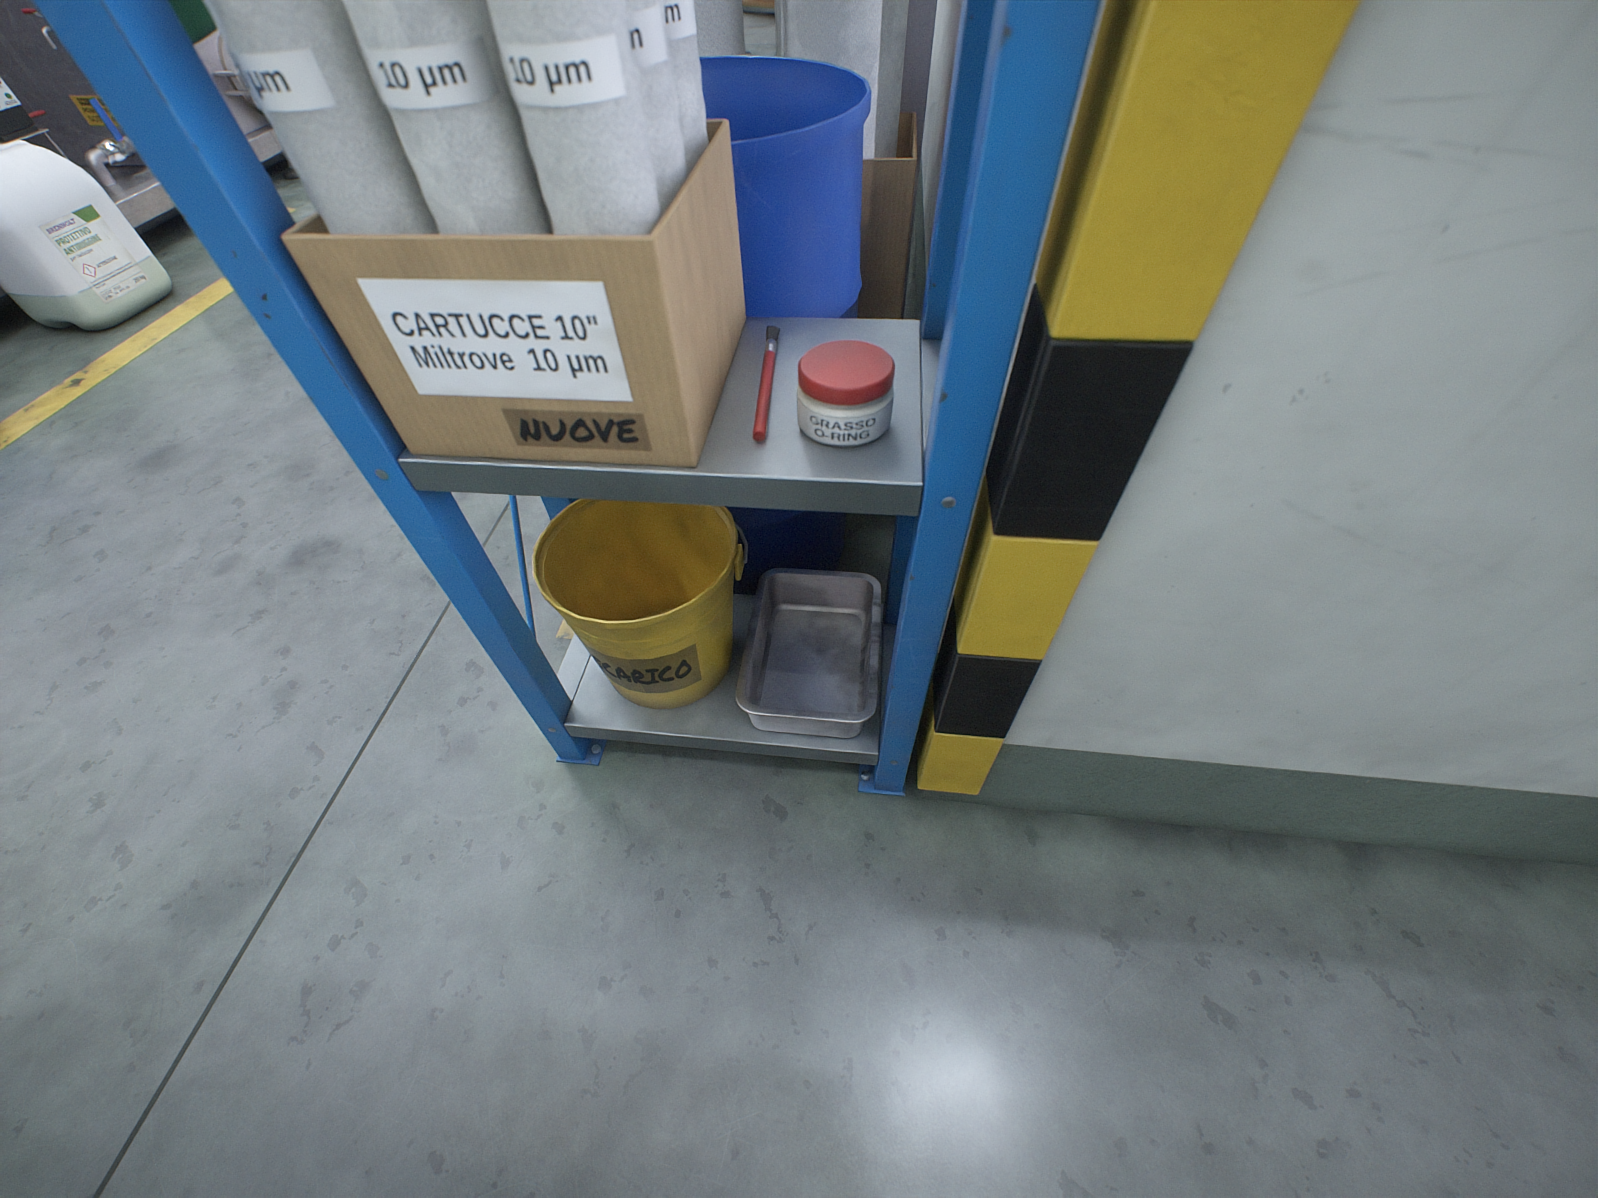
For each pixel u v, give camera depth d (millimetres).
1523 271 289
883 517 1141
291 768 872
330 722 917
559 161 320
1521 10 228
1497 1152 576
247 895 767
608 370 398
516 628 659
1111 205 279
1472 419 344
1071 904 722
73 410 1488
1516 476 367
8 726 936
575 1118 619
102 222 1682
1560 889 710
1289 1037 636
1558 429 343
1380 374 332
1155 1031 643
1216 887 727
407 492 496
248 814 832
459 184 334
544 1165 598
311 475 1290
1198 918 707
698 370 435
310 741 898
